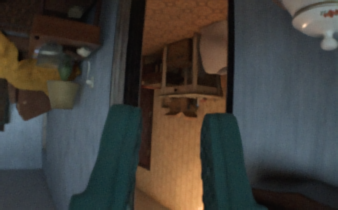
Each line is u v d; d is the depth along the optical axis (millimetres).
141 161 4418
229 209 54
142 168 4396
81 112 1818
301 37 417
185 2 1849
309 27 205
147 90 4365
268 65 482
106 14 1462
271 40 476
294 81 430
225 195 56
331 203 275
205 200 68
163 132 3863
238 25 555
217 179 60
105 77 1360
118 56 1276
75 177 1943
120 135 67
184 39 2825
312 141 391
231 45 572
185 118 3300
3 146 4643
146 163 4262
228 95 574
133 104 1345
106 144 65
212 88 2748
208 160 69
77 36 1234
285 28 447
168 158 3701
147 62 4321
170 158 3656
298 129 417
